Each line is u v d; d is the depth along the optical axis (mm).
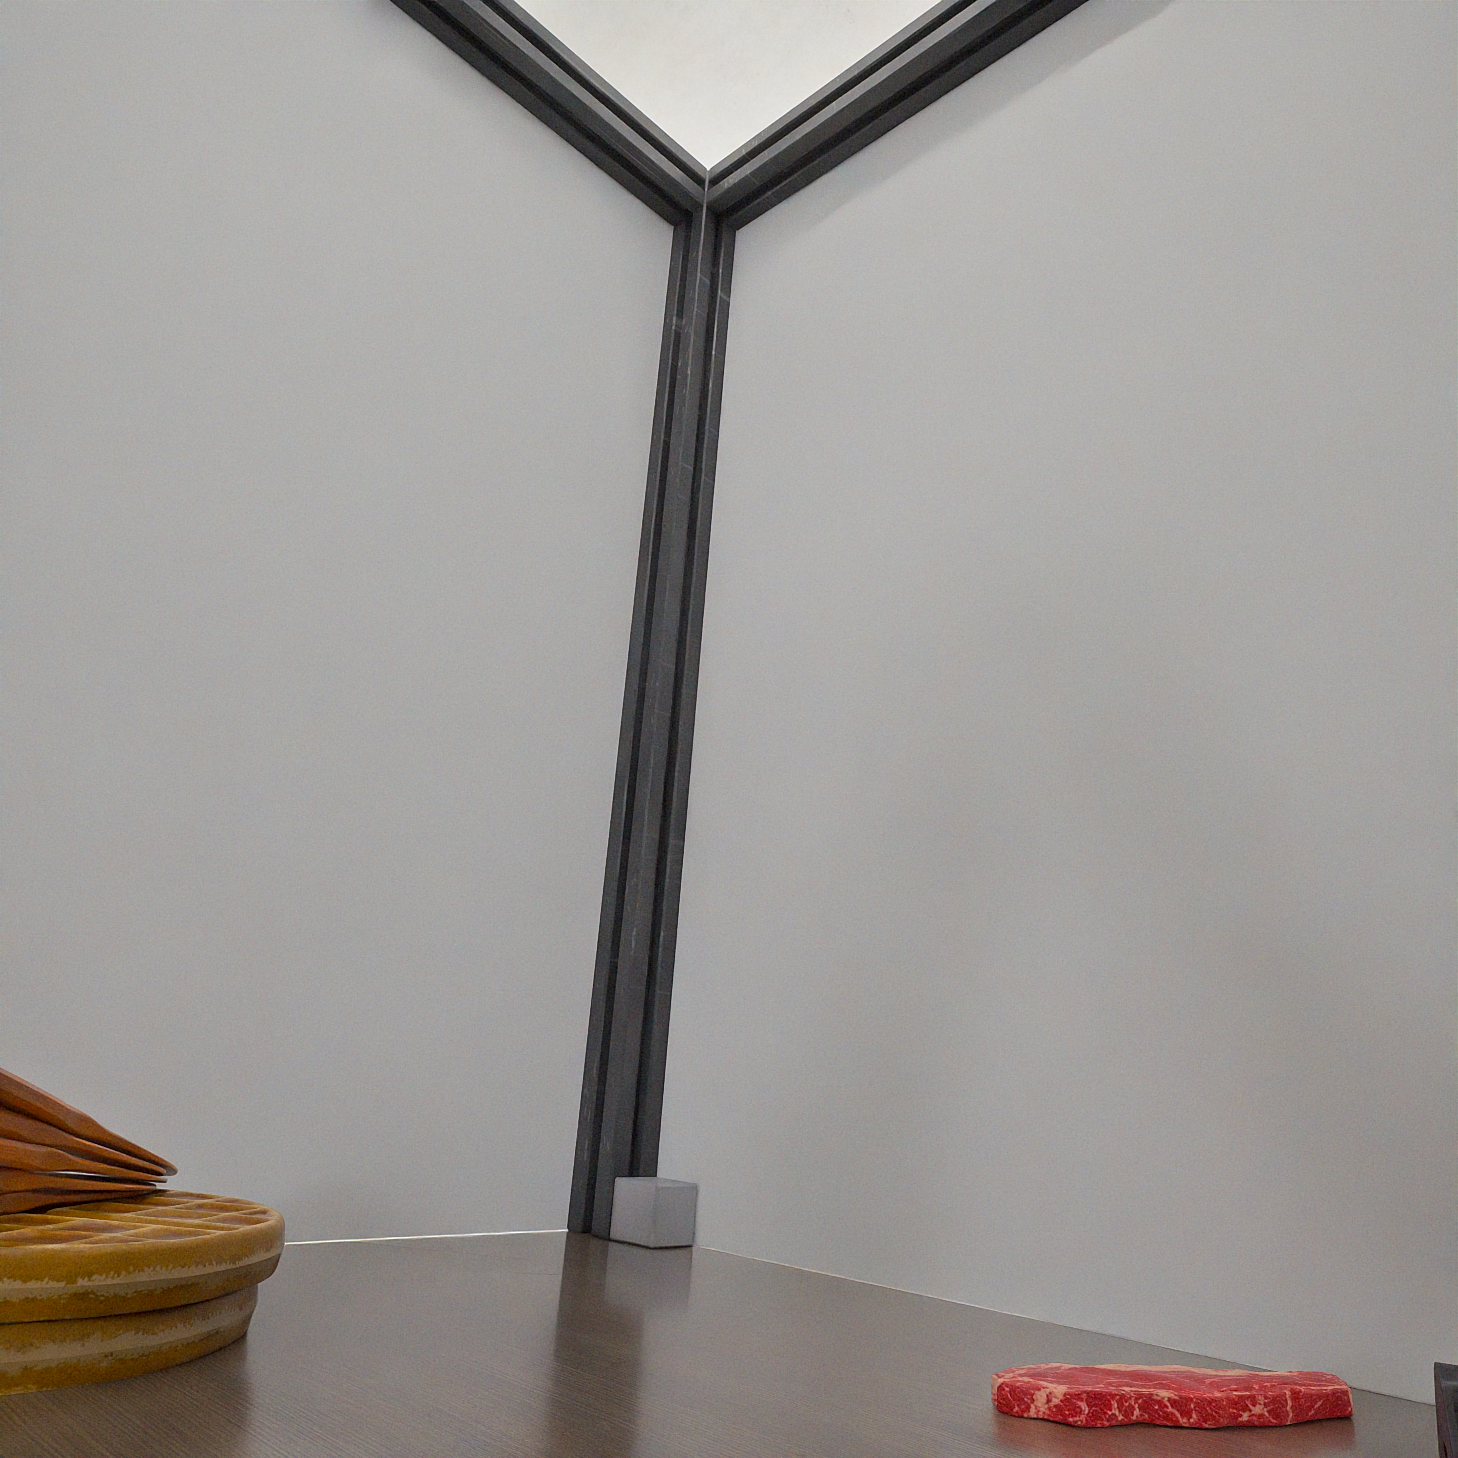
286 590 637
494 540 753
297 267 679
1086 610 605
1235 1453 330
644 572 838
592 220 880
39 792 528
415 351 733
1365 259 549
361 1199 608
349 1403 316
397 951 649
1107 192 676
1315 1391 378
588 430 836
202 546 606
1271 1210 462
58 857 529
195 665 592
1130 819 553
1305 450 543
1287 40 616
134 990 543
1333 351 547
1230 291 597
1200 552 567
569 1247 632
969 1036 582
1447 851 453
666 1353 401
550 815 747
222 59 666
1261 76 621
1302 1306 445
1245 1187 471
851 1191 607
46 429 559
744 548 826
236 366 639
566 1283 522
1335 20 598
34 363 560
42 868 524
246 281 653
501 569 753
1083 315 663
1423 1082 437
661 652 797
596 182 891
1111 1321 494
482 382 769
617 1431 308
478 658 727
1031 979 567
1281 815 503
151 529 588
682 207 941
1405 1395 414
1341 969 469
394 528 697
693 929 751
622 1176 690
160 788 568
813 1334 451
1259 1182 468
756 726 763
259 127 677
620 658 819
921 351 752
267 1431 287
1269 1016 483
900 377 759
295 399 663
